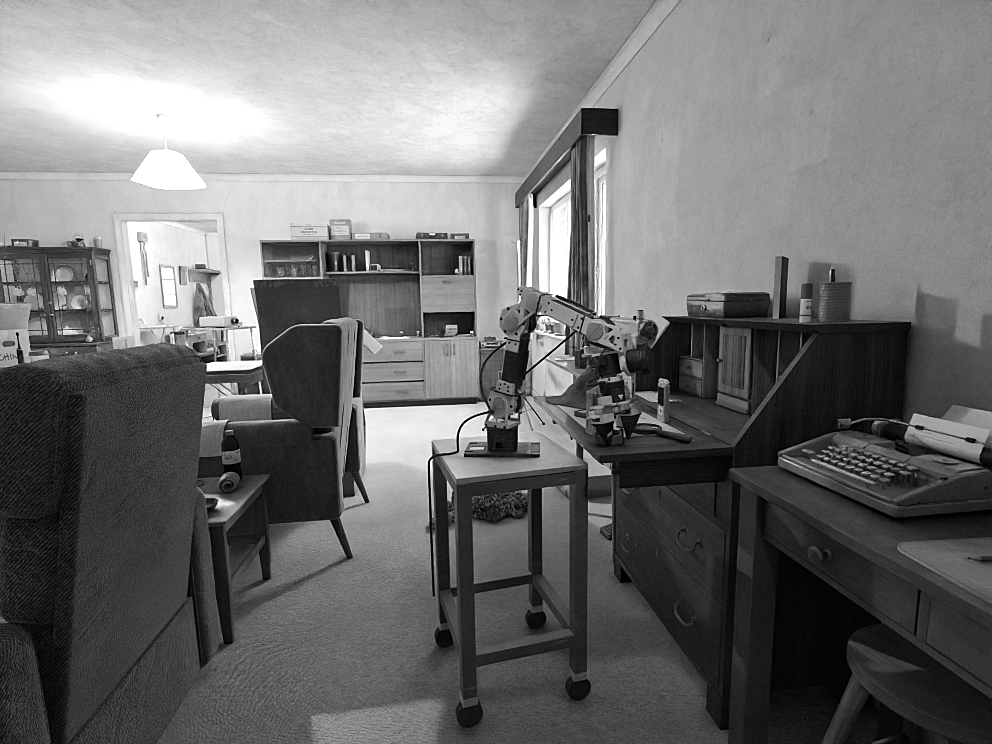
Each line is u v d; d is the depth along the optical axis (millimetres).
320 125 4110
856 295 1451
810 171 1608
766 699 1186
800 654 1366
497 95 3582
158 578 1274
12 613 920
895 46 1301
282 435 2169
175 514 1321
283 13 2523
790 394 1260
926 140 1230
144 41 2758
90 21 2554
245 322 5802
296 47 2859
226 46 2831
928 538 822
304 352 2141
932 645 742
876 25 1353
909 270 1287
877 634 1032
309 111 3809
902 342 1279
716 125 2116
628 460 1233
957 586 686
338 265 5821
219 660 1669
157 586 1274
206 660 1556
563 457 1434
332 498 2245
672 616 1626
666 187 2579
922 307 1257
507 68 3170
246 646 1736
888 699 878
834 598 1355
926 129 1229
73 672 972
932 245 1226
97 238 5374
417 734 1368
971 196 1133
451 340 5643
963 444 971
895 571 754
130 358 1108
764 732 1198
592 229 3404
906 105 1278
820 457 1093
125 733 1153
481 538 2502
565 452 1481
